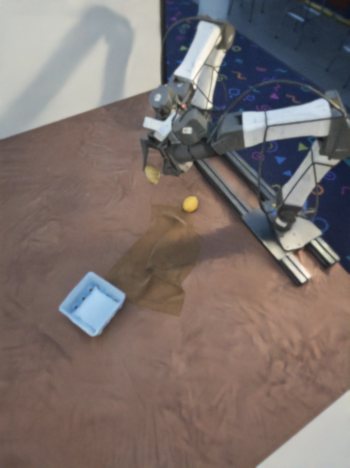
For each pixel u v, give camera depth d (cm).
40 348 82.8
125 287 92.4
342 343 84.3
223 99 276.5
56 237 102.1
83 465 69.1
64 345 83.3
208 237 102.8
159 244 98.5
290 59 315.3
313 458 54.0
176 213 107.8
